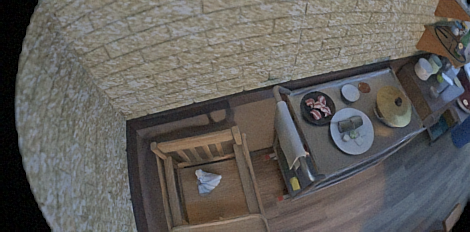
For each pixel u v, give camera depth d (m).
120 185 0.674
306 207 1.531
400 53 1.094
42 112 0.326
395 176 1.610
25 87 0.260
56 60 0.409
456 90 1.080
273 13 0.668
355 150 0.872
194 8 0.571
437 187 1.476
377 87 1.070
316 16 0.720
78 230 0.325
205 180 0.971
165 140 1.170
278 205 1.548
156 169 1.154
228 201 1.057
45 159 0.301
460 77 1.224
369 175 1.639
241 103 1.030
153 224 0.827
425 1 0.727
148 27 0.571
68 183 0.369
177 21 0.593
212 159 1.119
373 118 0.970
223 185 1.103
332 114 0.965
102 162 0.597
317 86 1.040
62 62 0.445
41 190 0.248
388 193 1.532
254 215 0.833
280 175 1.677
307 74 1.017
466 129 1.464
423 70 1.040
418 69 1.081
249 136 1.431
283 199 1.468
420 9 0.777
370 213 1.456
